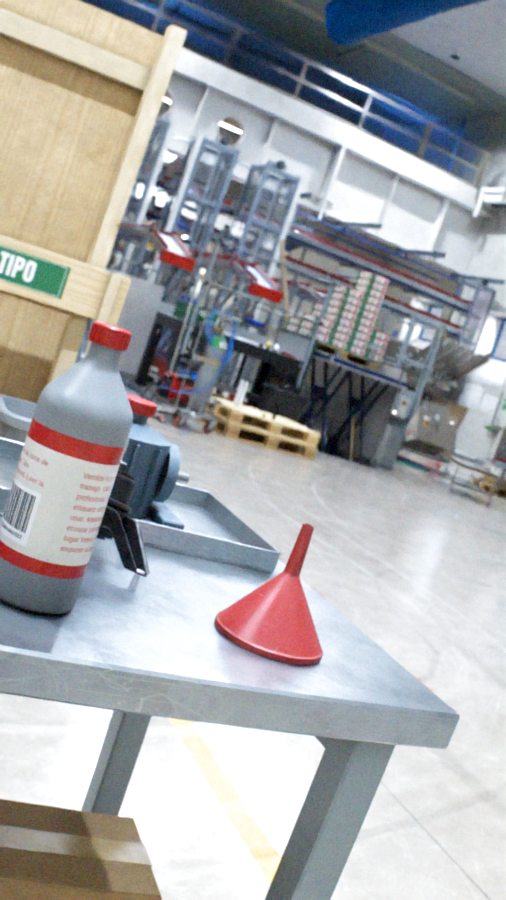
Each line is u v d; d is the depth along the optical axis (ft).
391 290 91.288
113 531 3.067
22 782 6.665
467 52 70.118
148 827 6.668
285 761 8.618
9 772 6.736
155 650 2.559
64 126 11.644
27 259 11.340
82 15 11.368
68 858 3.644
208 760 8.105
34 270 11.407
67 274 11.584
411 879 7.126
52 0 11.174
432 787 9.091
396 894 6.826
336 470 34.428
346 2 59.159
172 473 3.989
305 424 45.248
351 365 38.749
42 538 2.464
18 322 12.035
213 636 2.846
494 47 67.065
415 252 74.753
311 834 2.980
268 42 68.008
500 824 8.687
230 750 8.463
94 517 2.533
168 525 3.933
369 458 41.701
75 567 2.537
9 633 2.312
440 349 47.423
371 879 6.943
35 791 6.608
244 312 50.516
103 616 2.682
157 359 41.526
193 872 6.273
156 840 6.528
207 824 7.000
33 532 2.463
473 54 70.076
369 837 7.631
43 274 11.464
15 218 11.692
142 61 11.820
